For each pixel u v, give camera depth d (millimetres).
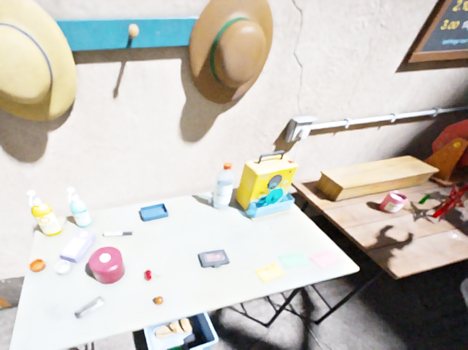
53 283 842
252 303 1579
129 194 1163
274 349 1370
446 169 1252
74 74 735
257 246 962
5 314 1535
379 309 1542
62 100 774
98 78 782
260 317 1510
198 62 796
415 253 931
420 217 1083
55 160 943
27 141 865
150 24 703
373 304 1568
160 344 1388
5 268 1308
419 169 1195
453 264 1799
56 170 975
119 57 756
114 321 741
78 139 908
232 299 793
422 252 934
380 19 880
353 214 1101
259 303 1580
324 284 1681
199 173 1182
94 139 924
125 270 871
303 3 781
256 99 979
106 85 803
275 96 992
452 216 1087
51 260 917
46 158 928
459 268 1772
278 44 850
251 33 696
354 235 1004
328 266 888
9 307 1575
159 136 985
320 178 1221
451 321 1483
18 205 1046
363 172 1178
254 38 705
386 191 1230
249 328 1461
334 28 861
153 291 817
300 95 1018
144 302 787
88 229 1040
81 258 919
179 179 1176
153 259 918
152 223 1065
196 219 1083
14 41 580
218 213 1112
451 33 982
